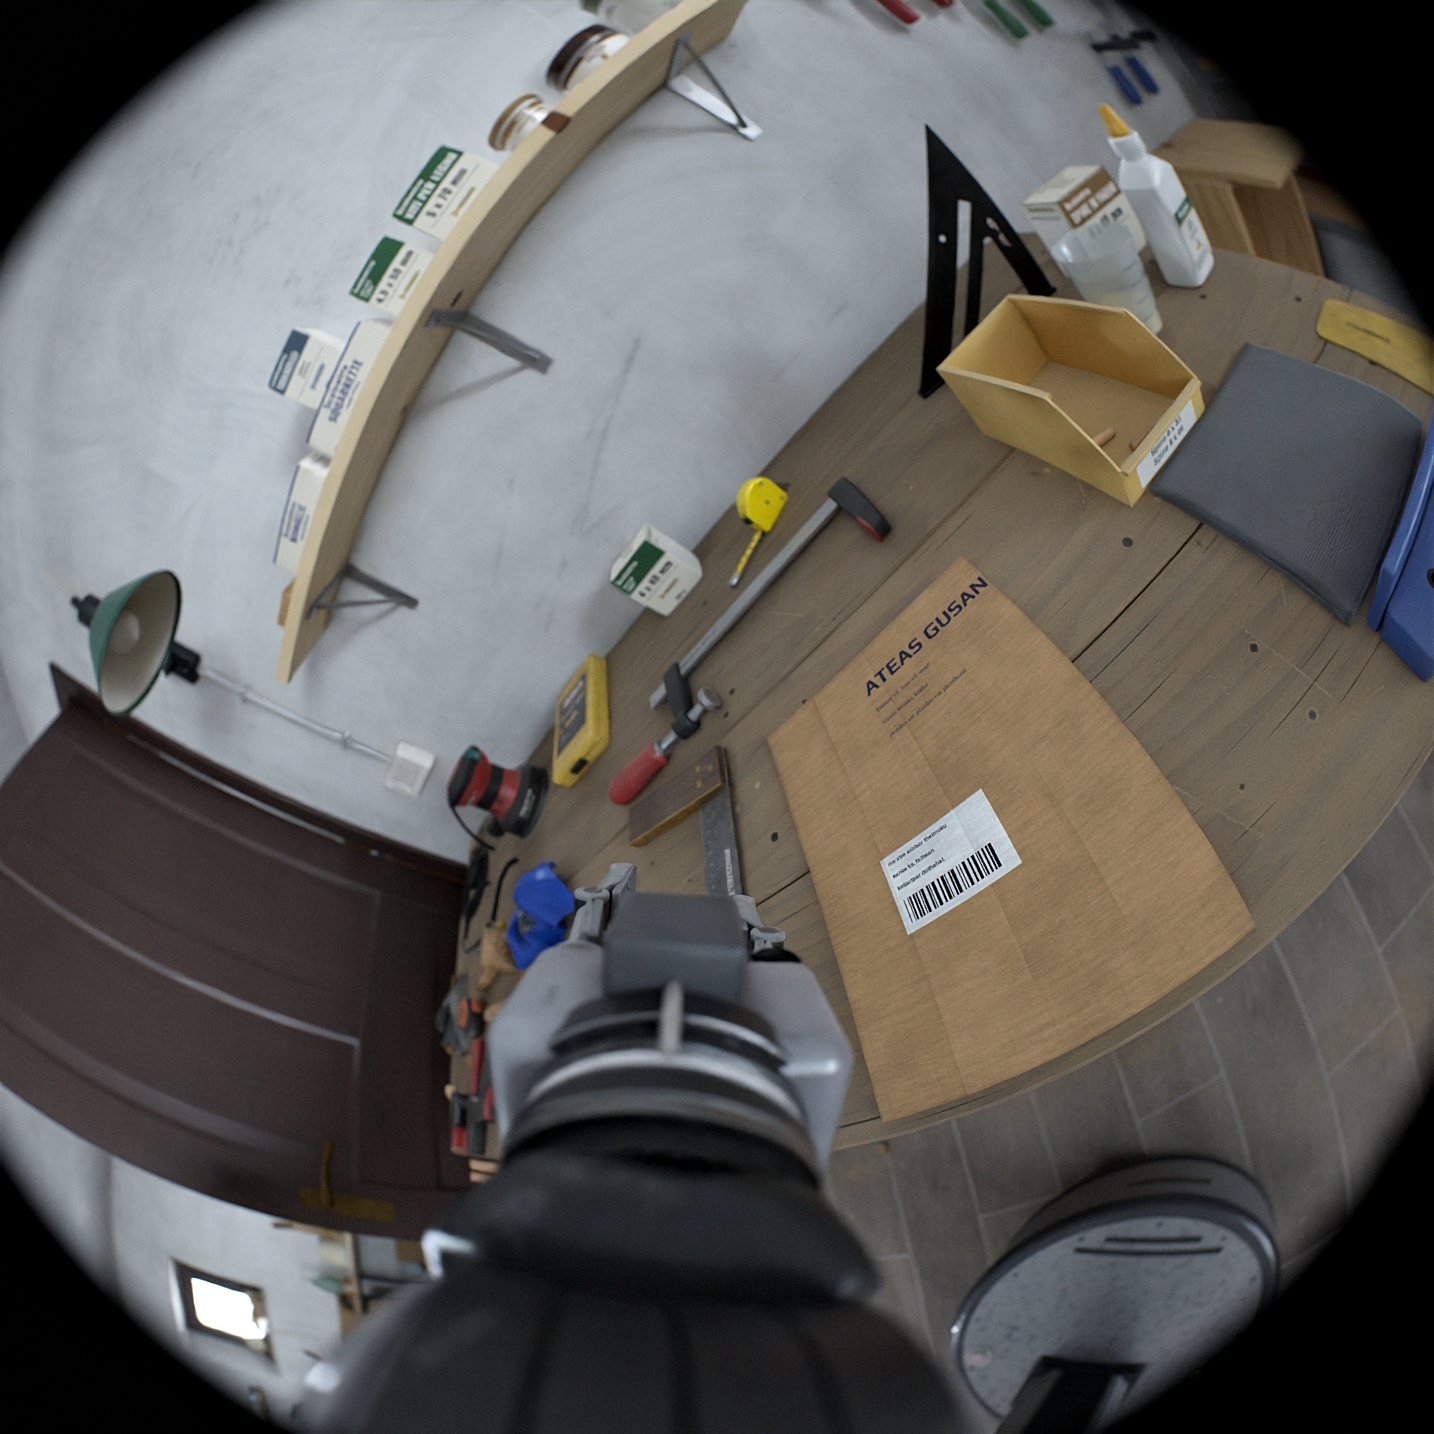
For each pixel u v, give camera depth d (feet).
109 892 1.632
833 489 1.508
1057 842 0.665
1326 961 0.880
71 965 1.080
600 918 0.568
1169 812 0.522
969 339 0.930
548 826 2.400
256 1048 1.845
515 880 2.499
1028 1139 1.848
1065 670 0.756
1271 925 0.324
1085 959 0.545
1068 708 0.730
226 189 0.654
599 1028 0.292
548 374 1.780
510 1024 0.302
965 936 0.727
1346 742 0.286
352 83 0.538
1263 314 0.375
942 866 0.823
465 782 2.336
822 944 0.967
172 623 1.440
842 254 1.522
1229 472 0.507
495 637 2.621
